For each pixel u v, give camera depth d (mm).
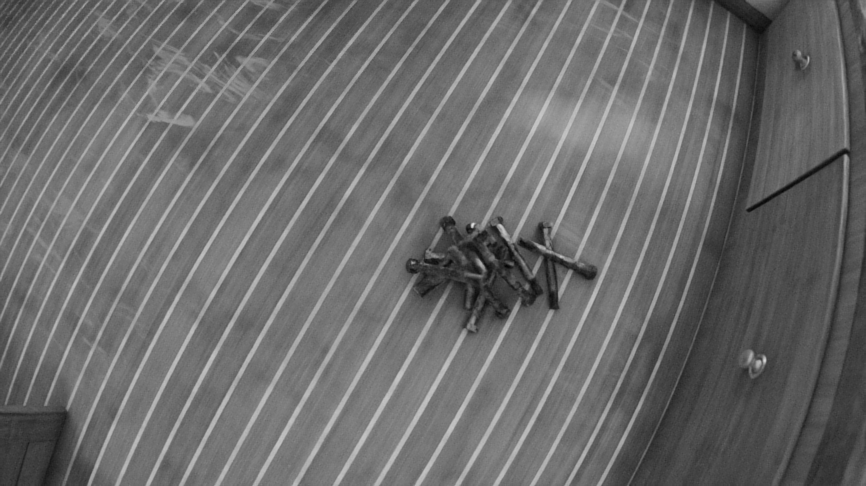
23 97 895
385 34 942
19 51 936
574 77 933
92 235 814
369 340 789
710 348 703
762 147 805
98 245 809
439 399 768
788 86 753
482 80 920
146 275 799
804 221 568
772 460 408
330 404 759
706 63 970
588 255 838
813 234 532
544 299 816
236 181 851
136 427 727
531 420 763
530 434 756
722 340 677
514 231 844
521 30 958
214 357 769
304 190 850
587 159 885
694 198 876
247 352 775
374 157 870
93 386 739
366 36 939
